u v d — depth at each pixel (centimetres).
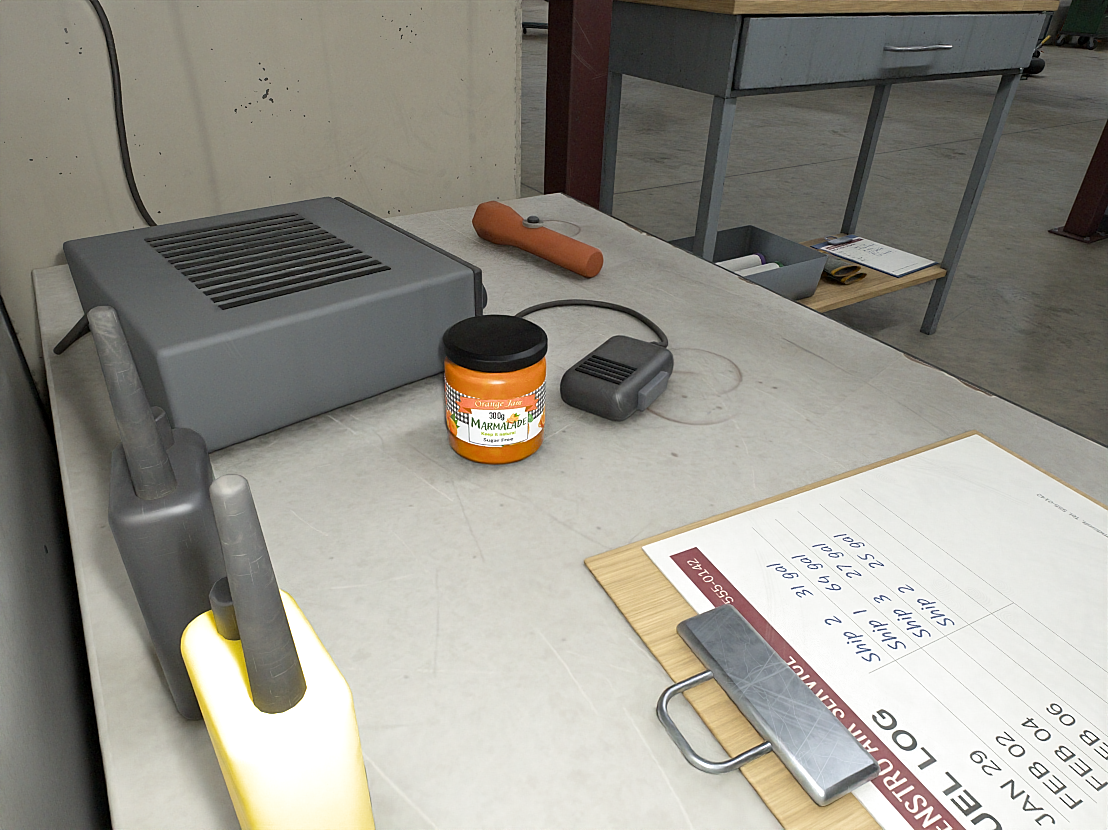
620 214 340.8
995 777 30.4
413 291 51.5
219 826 28.1
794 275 199.0
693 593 38.5
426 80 90.7
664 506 45.3
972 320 253.5
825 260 203.0
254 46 79.2
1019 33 189.8
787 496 46.0
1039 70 814.1
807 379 59.6
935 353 231.1
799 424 53.8
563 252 75.8
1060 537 43.4
